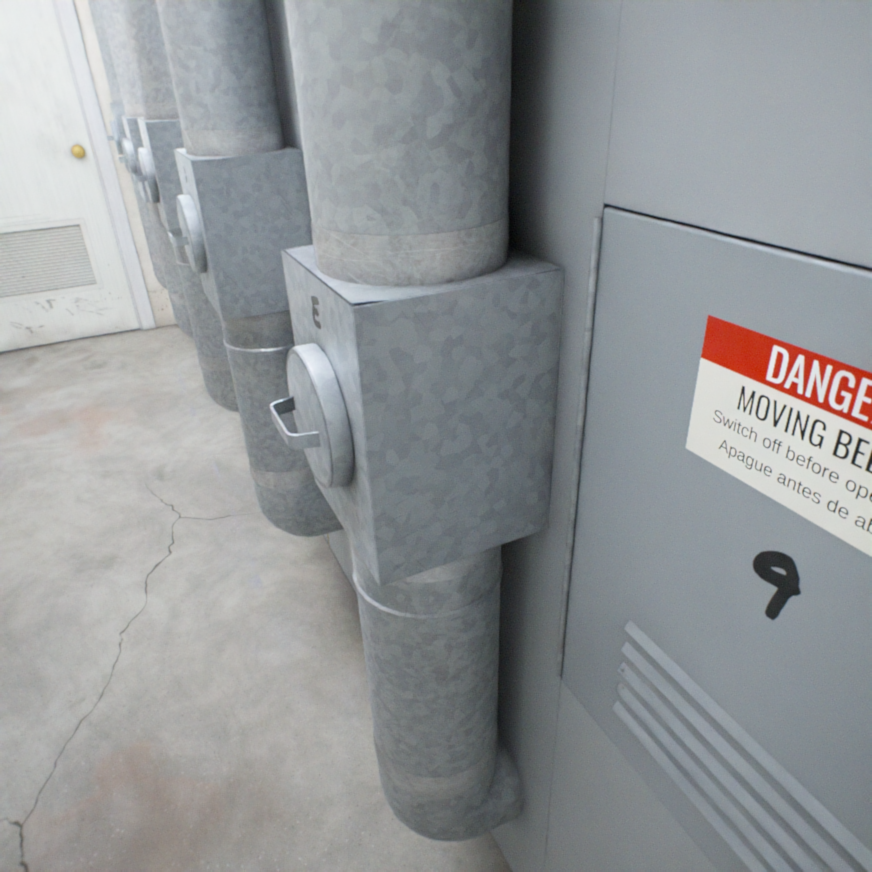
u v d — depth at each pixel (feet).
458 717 2.913
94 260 11.801
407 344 1.899
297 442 2.152
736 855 1.970
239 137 4.019
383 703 2.967
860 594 1.382
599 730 2.553
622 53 1.614
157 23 5.755
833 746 1.544
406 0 1.586
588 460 2.160
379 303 1.805
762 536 1.581
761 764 1.749
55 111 10.645
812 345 1.342
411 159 1.761
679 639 1.962
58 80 10.491
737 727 1.820
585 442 2.150
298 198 4.263
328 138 1.802
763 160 1.346
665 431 1.796
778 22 1.249
